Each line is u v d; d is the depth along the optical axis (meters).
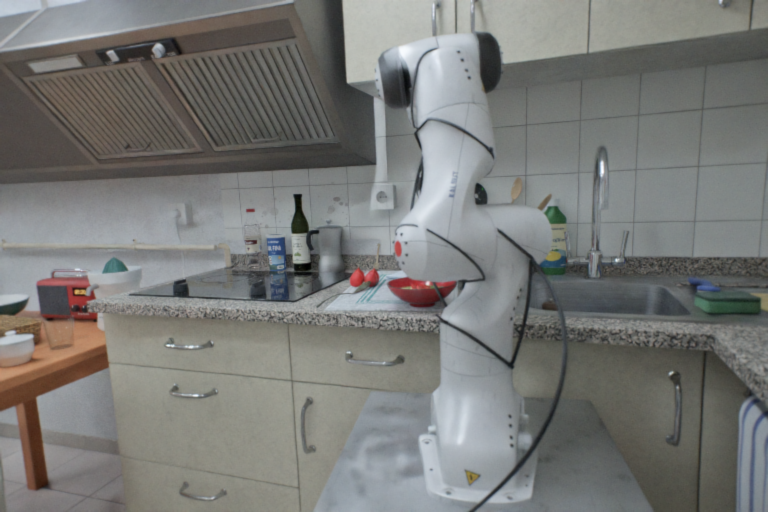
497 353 0.710
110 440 2.290
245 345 1.250
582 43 1.120
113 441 2.284
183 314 1.249
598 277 1.348
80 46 1.367
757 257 1.337
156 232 2.023
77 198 2.134
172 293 1.387
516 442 0.677
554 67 1.237
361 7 1.273
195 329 1.295
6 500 2.000
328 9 1.301
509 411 0.706
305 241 1.706
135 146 1.674
